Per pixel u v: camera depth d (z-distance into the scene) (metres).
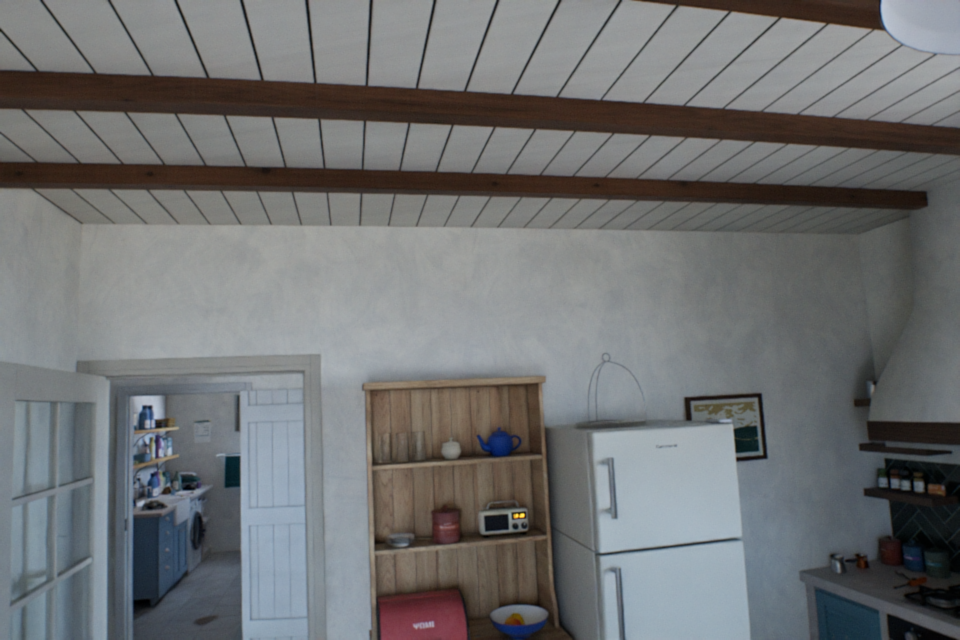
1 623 1.644
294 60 1.461
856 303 3.351
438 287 2.878
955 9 0.541
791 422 3.168
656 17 1.356
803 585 3.061
